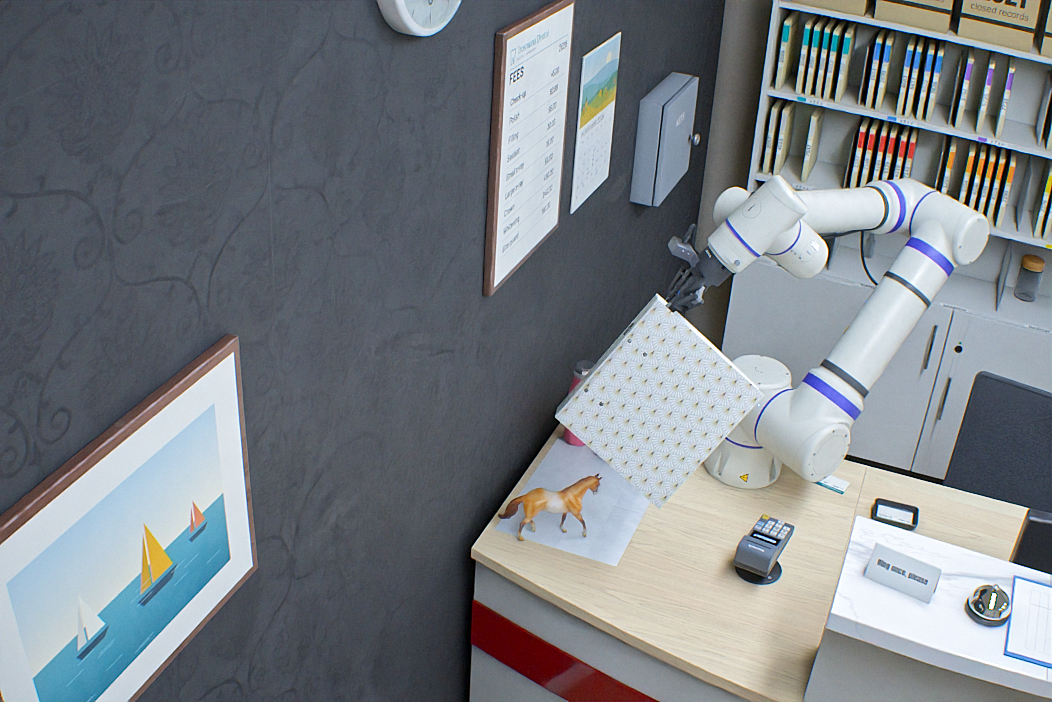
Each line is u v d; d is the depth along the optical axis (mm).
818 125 3833
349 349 1850
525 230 2458
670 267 4074
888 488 2871
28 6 1010
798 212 2220
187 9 1242
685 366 2307
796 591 2520
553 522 2694
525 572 2537
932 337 3797
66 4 1058
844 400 2621
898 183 2699
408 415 2148
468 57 2006
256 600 1744
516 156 2299
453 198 2100
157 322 1343
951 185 3887
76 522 1245
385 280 1915
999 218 3614
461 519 2579
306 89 1530
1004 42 3350
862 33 3775
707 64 3884
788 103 3824
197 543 1507
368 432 1996
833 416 2624
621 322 3568
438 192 2031
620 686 2500
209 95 1327
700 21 3637
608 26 2727
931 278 2614
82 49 1099
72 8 1068
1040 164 3721
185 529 1471
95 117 1146
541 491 2583
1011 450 3110
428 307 2115
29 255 1104
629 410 2341
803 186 3823
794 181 3843
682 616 2438
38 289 1129
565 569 2553
